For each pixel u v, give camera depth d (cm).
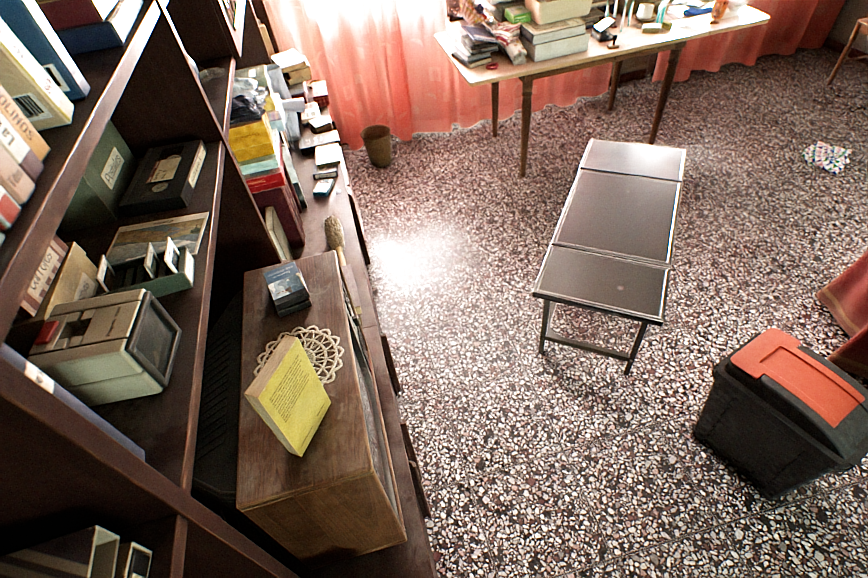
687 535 163.7
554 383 208.9
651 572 157.6
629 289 152.5
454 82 342.7
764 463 162.3
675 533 164.5
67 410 33.4
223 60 123.2
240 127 147.3
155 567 41.5
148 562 41.4
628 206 180.0
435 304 247.6
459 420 201.9
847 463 132.3
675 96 364.6
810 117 326.0
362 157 353.9
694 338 216.6
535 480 181.7
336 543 92.8
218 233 109.0
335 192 197.9
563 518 171.6
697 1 289.6
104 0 60.0
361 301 156.1
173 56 81.8
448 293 251.8
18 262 32.6
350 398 82.1
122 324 50.0
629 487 176.3
